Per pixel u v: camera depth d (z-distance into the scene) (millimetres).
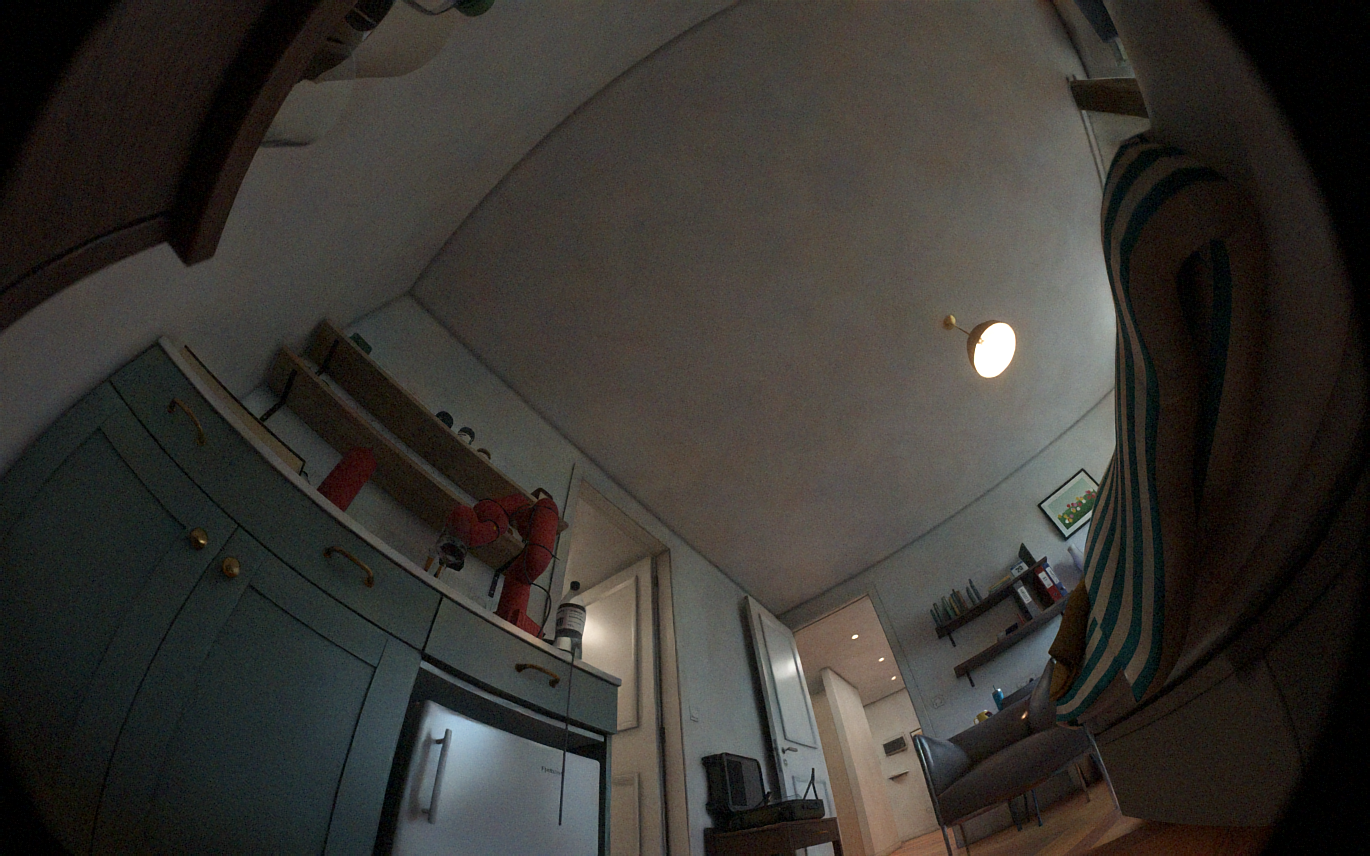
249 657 368
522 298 2050
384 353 1605
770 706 2466
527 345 2211
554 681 828
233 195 93
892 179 1677
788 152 1636
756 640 2912
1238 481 104
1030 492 2724
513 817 548
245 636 379
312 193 573
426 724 550
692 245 1933
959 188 1654
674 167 1691
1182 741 174
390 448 1188
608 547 2955
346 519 640
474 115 884
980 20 943
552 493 2155
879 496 3005
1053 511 2457
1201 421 121
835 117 1503
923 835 3468
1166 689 283
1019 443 2756
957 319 2147
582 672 933
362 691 502
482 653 744
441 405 1781
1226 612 135
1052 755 800
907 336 2230
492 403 2132
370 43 185
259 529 476
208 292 455
